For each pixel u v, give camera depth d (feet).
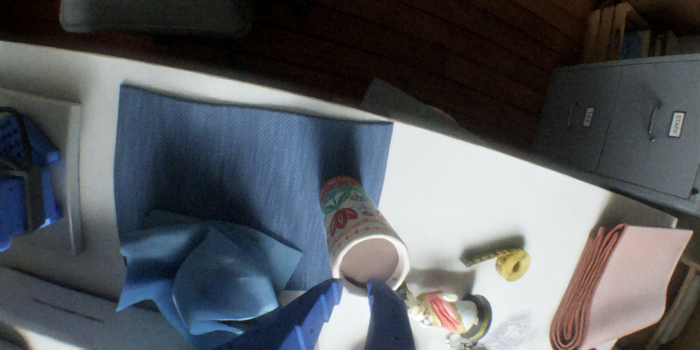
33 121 0.479
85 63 0.523
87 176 0.593
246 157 0.675
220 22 1.364
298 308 0.281
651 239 0.981
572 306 1.047
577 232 1.012
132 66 0.559
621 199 1.040
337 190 0.615
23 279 0.544
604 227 0.980
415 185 0.795
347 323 0.876
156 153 0.624
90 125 0.566
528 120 3.616
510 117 3.543
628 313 1.046
